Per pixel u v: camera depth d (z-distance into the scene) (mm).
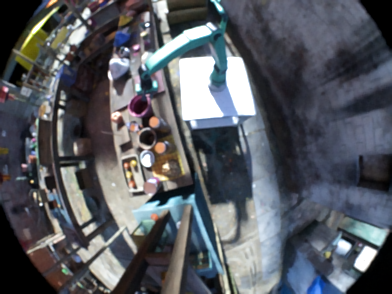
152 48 777
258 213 1411
